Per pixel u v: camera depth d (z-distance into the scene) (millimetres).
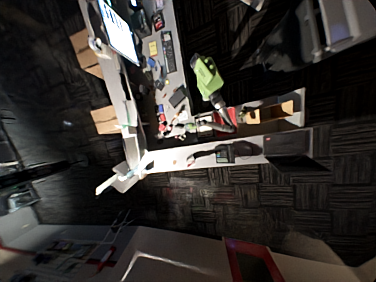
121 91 1204
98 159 3154
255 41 1791
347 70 1643
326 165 1946
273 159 948
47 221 4422
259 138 992
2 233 3655
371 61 1569
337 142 1845
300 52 1122
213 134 1333
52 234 3730
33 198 4081
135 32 1201
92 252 2776
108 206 3496
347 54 1609
